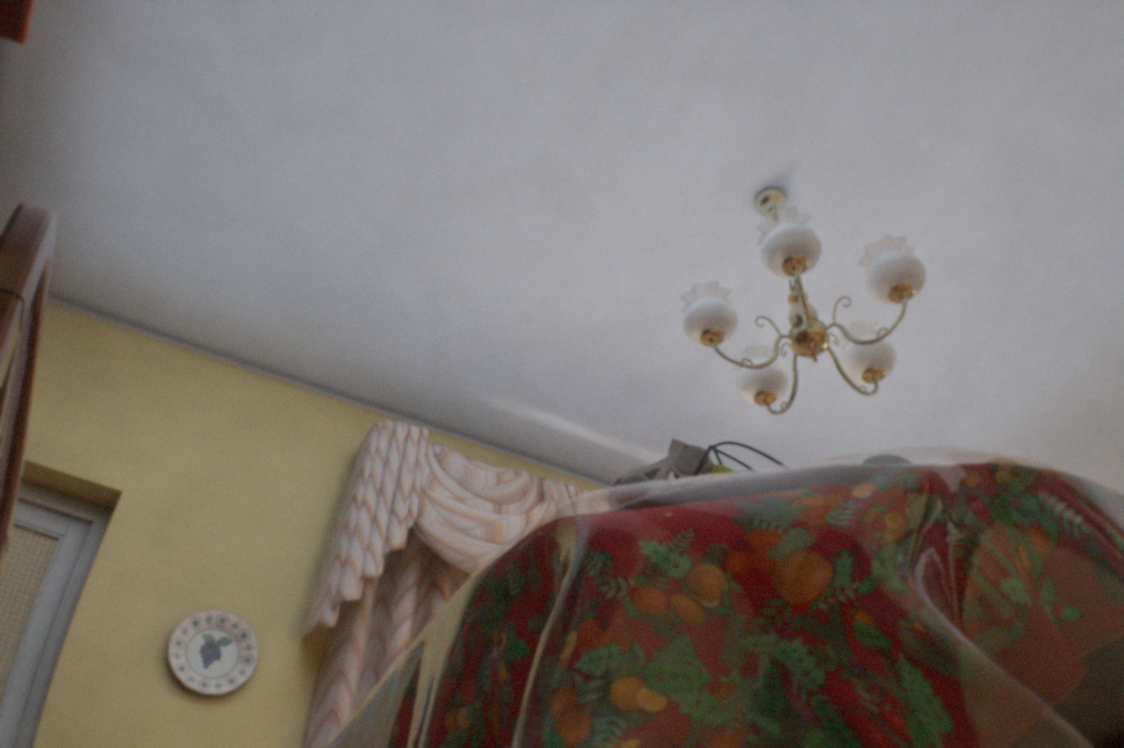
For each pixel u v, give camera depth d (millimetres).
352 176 2592
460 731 471
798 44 2286
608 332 3031
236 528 2734
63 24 2241
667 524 381
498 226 2713
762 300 2918
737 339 3048
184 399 2943
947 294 2890
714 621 357
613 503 1041
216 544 2669
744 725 327
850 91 2379
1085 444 3439
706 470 1006
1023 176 2556
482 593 498
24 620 2382
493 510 2946
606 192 2619
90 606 2364
